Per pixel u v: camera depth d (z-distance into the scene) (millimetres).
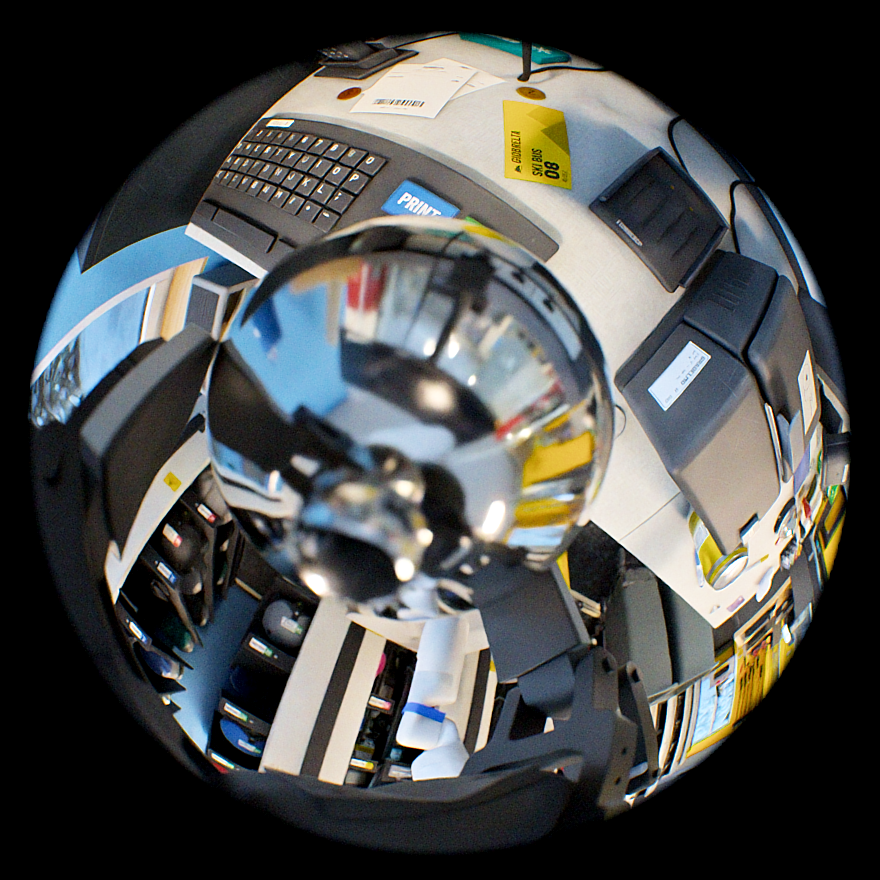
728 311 127
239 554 1916
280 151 149
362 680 838
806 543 691
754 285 95
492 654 69
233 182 164
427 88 117
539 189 177
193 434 964
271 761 388
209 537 1005
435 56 72
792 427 83
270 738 477
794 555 257
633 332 222
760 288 88
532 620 67
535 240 188
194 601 1522
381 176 174
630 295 207
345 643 854
